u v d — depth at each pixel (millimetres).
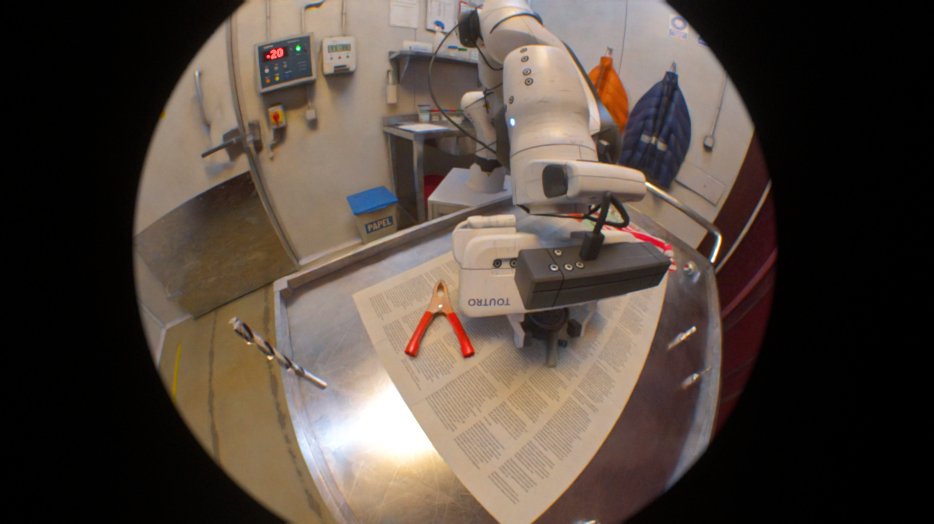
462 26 301
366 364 184
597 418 136
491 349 206
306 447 95
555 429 135
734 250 627
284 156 968
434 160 1703
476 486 100
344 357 186
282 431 536
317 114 959
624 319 227
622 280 106
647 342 194
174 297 607
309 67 697
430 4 819
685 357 161
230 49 354
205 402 436
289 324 203
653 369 163
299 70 674
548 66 128
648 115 852
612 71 933
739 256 559
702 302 231
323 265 262
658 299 249
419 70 1151
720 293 654
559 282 103
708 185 723
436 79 1262
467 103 625
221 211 755
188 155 462
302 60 648
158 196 380
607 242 161
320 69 797
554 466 107
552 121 139
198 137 468
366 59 915
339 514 57
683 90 614
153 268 437
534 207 173
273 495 262
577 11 847
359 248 292
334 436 121
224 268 897
